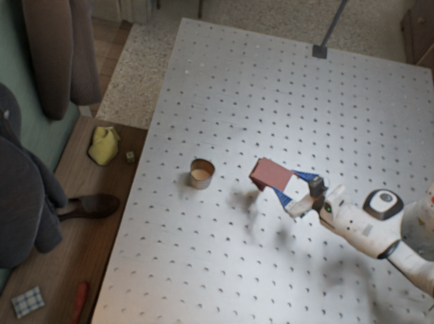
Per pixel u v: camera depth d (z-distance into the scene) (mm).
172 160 1276
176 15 2679
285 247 1176
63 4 989
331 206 936
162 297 1073
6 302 1319
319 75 1519
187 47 1517
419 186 1327
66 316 1317
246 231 1188
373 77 1544
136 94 2332
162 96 1394
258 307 1086
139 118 2254
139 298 1065
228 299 1088
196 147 1309
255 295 1101
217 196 1232
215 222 1204
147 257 1120
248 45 1556
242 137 1347
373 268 1179
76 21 1095
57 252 1414
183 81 1439
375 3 2959
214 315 1065
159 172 1251
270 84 1472
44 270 1380
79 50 1182
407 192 1311
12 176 852
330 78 1518
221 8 2759
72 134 1649
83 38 1154
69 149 1614
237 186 1256
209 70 1474
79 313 1319
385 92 1513
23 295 1319
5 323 1289
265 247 1170
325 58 1557
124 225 1157
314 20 2800
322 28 2769
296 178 1303
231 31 1583
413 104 1498
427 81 1566
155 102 2318
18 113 997
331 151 1357
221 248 1155
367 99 1497
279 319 1077
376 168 1343
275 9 2812
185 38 1539
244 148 1327
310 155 1341
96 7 2509
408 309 1128
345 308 1110
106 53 2457
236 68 1492
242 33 1584
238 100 1421
